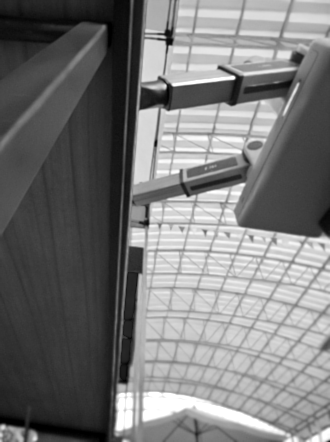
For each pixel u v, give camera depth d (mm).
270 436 6035
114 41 253
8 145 79
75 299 568
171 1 1602
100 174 383
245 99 727
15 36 266
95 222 436
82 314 600
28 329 663
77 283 535
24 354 748
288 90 776
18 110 93
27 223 452
